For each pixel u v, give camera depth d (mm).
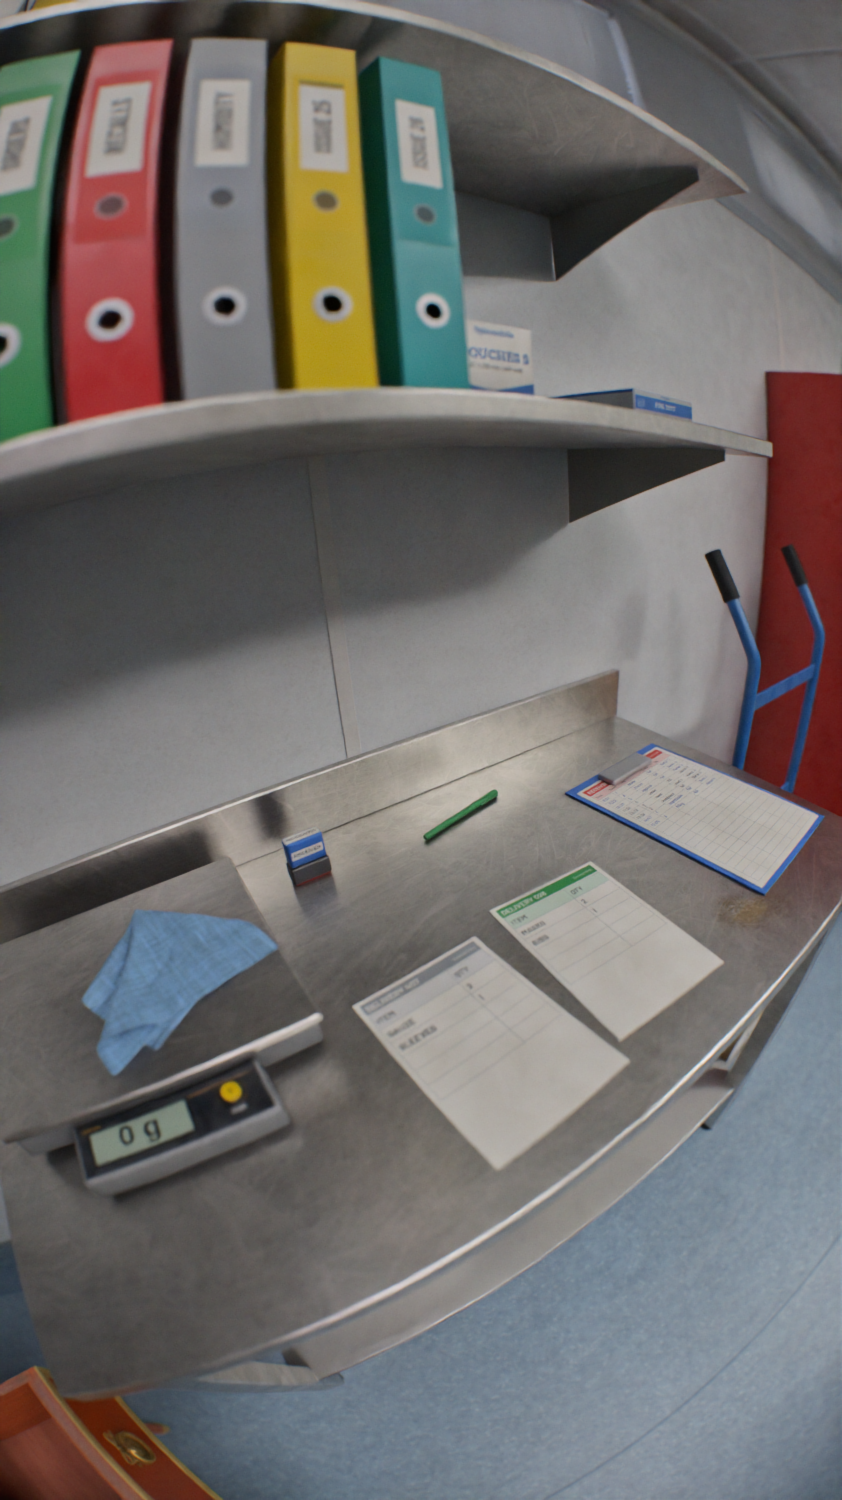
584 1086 405
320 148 195
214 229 200
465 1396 570
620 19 311
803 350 1013
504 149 361
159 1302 237
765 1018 831
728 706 1321
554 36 341
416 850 711
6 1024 394
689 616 1080
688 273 726
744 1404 429
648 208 434
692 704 1209
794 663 1209
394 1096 413
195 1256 277
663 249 675
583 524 827
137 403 232
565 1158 351
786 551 1004
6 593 439
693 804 744
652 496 890
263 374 262
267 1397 546
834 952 1437
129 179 154
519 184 449
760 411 987
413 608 722
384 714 761
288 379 282
